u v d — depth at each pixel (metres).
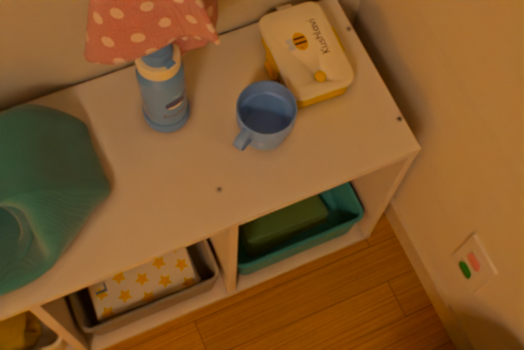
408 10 1.068
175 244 0.985
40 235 0.901
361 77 1.096
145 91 0.947
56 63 1.022
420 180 1.256
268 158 1.039
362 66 1.103
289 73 1.042
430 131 1.148
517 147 0.926
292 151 1.045
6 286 0.924
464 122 1.033
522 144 0.913
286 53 1.054
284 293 1.393
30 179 0.892
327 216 1.437
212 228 0.996
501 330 1.171
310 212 1.413
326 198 1.451
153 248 0.981
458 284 1.267
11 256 0.953
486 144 0.997
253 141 1.014
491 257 1.109
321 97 1.059
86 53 0.870
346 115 1.070
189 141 1.044
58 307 1.137
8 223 0.981
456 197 1.147
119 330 1.339
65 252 0.974
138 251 0.979
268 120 1.057
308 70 1.045
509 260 1.058
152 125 1.033
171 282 1.312
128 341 1.347
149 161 1.030
